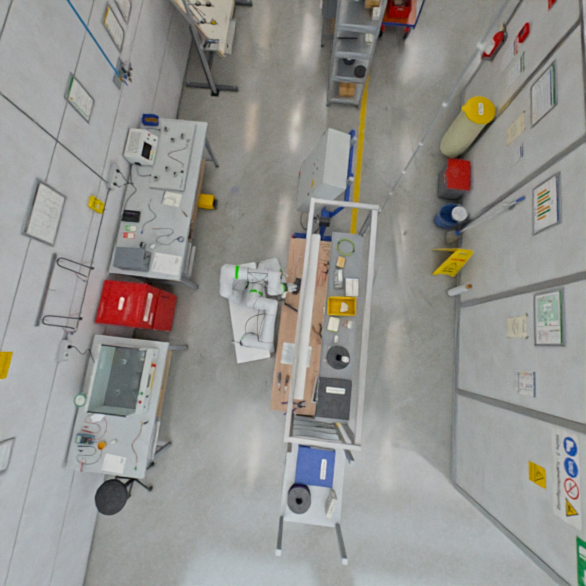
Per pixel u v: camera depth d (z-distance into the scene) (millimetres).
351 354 2919
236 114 4932
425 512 3955
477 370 3744
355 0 3761
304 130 4872
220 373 4267
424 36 5140
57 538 3318
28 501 2883
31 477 2886
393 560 3869
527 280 3063
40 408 2899
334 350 2829
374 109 4922
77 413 3407
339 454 2826
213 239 4589
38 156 2587
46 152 2659
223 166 4783
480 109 3904
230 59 5103
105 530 3960
